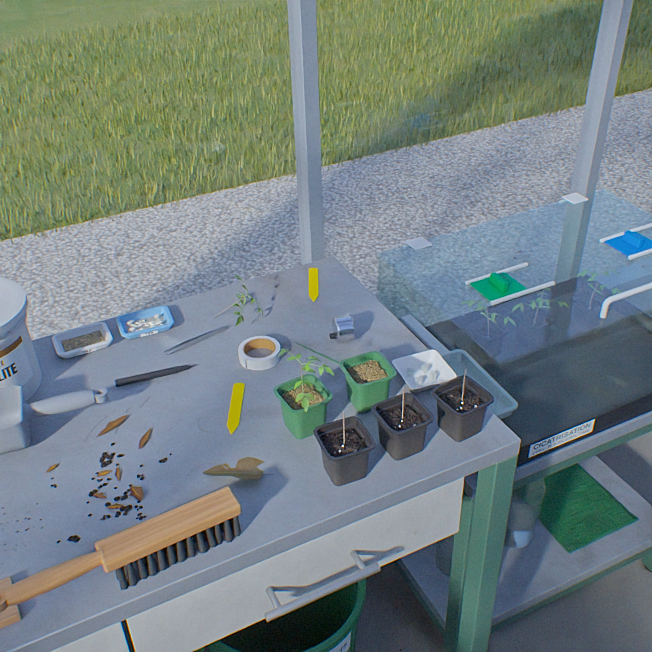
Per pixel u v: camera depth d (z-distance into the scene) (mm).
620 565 1856
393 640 1836
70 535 1006
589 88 1808
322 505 1034
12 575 959
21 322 1179
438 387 1123
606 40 1724
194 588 965
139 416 1188
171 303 1439
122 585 933
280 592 1059
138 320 1389
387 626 1866
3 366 1168
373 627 1865
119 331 1371
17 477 1092
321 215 1591
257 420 1172
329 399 1108
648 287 1347
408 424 1078
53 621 906
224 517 959
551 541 1859
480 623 1367
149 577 950
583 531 1875
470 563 1303
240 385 1238
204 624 1019
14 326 1166
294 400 1128
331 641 1380
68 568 892
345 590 1616
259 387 1235
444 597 1743
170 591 948
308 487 1060
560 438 1445
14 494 1067
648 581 1950
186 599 976
